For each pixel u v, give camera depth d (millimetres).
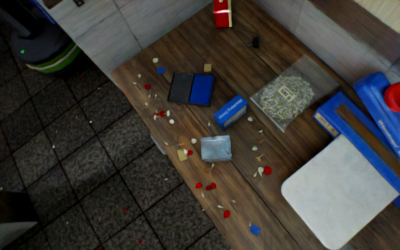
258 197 701
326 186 617
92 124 1694
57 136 1702
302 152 725
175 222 1417
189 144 778
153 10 874
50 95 1823
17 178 1641
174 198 1461
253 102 796
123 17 822
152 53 910
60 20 691
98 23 781
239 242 670
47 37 1671
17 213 1409
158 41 924
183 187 1474
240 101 727
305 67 810
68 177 1593
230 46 875
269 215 682
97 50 856
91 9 727
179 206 1442
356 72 716
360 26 601
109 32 831
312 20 739
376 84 496
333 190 611
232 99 732
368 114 733
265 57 842
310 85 788
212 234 1370
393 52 565
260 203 695
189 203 1440
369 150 630
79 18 725
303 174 634
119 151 1603
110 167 1577
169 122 811
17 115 1811
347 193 604
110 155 1603
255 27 886
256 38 850
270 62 833
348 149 638
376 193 593
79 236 1460
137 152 1585
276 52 842
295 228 663
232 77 835
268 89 775
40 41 1670
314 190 618
